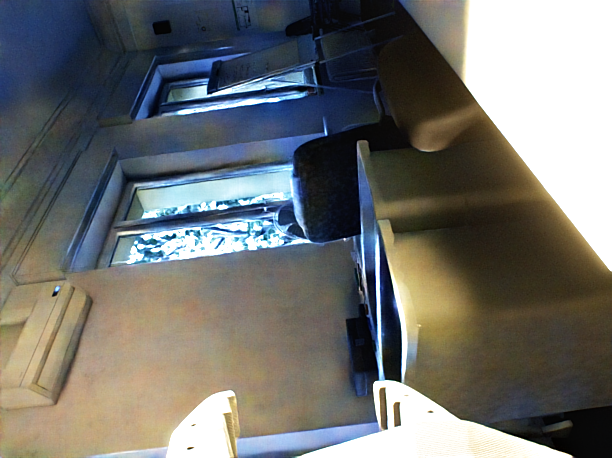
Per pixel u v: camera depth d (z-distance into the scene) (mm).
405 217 1049
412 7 1081
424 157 1142
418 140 813
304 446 2561
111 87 6111
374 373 2391
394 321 1222
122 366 2895
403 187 1073
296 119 4935
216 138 4832
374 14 6115
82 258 3786
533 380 978
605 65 426
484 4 676
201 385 2735
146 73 6023
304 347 2848
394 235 979
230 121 5067
